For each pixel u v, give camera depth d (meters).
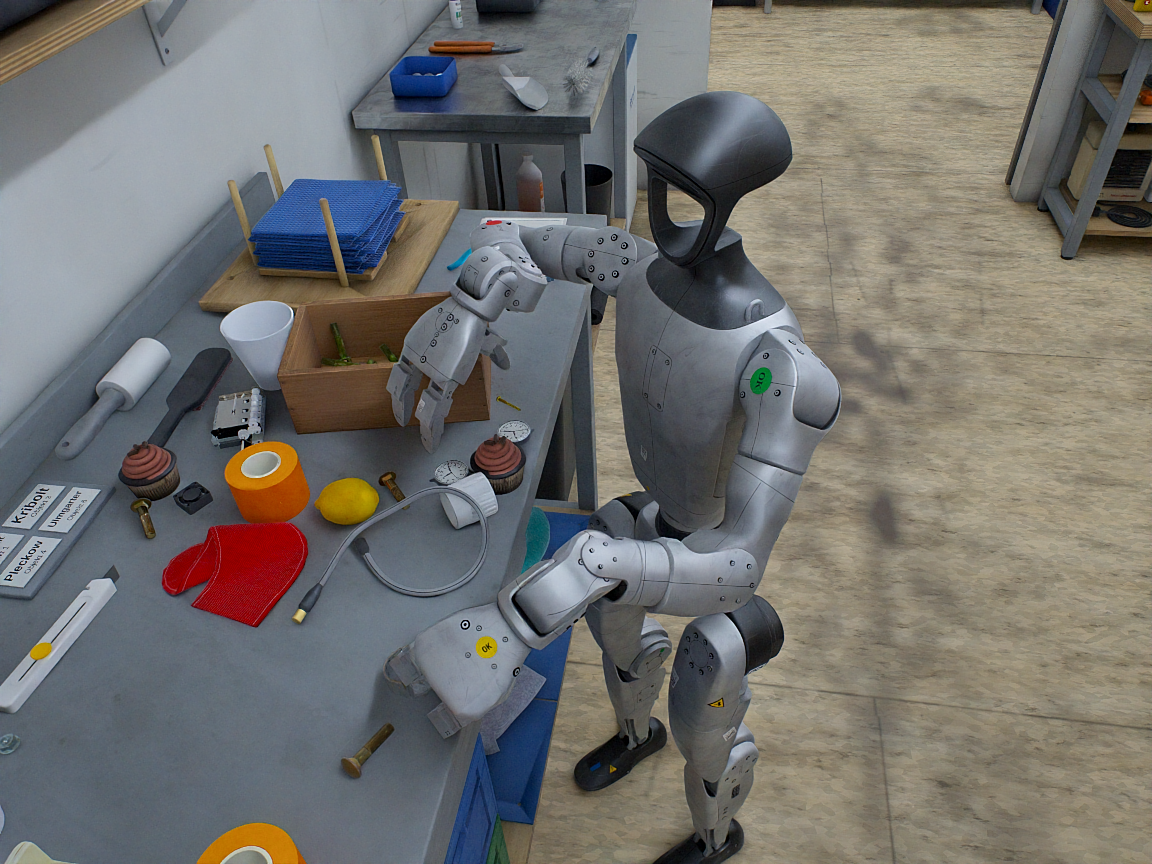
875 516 2.145
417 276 1.360
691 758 1.212
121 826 0.745
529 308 0.967
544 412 1.134
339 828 0.735
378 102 1.987
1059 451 2.288
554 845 1.580
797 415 0.793
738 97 0.758
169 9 1.272
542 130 1.910
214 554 0.962
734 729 1.193
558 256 1.018
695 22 3.072
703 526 1.020
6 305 1.062
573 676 1.842
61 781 0.778
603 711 1.778
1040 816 1.581
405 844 0.723
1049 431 2.348
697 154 0.732
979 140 3.739
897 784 1.637
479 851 1.133
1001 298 2.833
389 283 1.342
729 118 0.740
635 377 0.936
